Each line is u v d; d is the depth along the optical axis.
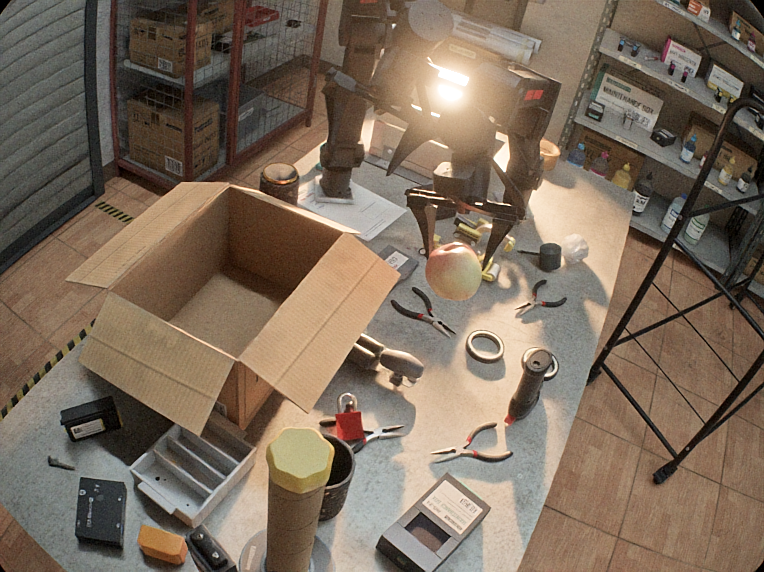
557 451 0.911
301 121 3.051
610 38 2.552
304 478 0.485
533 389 0.882
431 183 1.379
